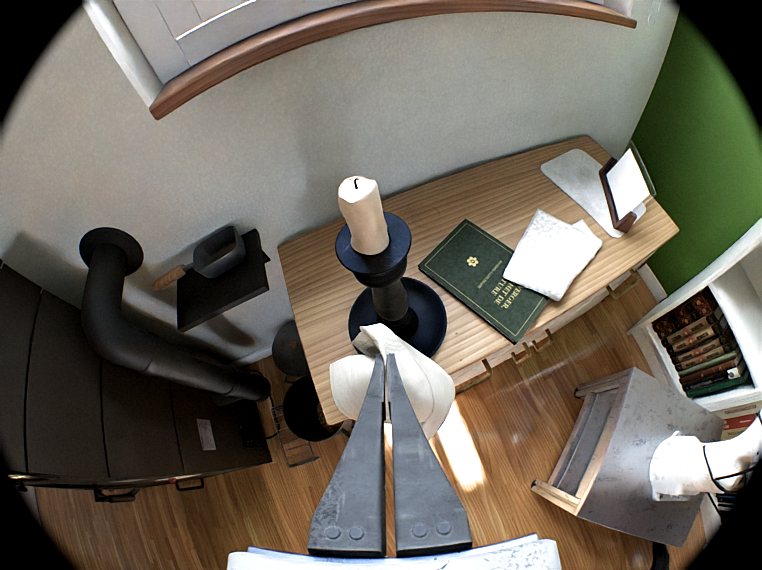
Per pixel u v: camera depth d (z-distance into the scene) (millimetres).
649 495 367
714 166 421
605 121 607
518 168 583
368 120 438
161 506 806
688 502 309
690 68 327
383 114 437
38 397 207
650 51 375
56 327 289
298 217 568
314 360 464
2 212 185
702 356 517
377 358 171
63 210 280
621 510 376
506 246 484
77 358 319
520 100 486
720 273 393
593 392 688
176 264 518
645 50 374
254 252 511
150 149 309
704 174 472
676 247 702
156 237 440
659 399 465
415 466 93
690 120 433
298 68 318
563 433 766
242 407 835
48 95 142
